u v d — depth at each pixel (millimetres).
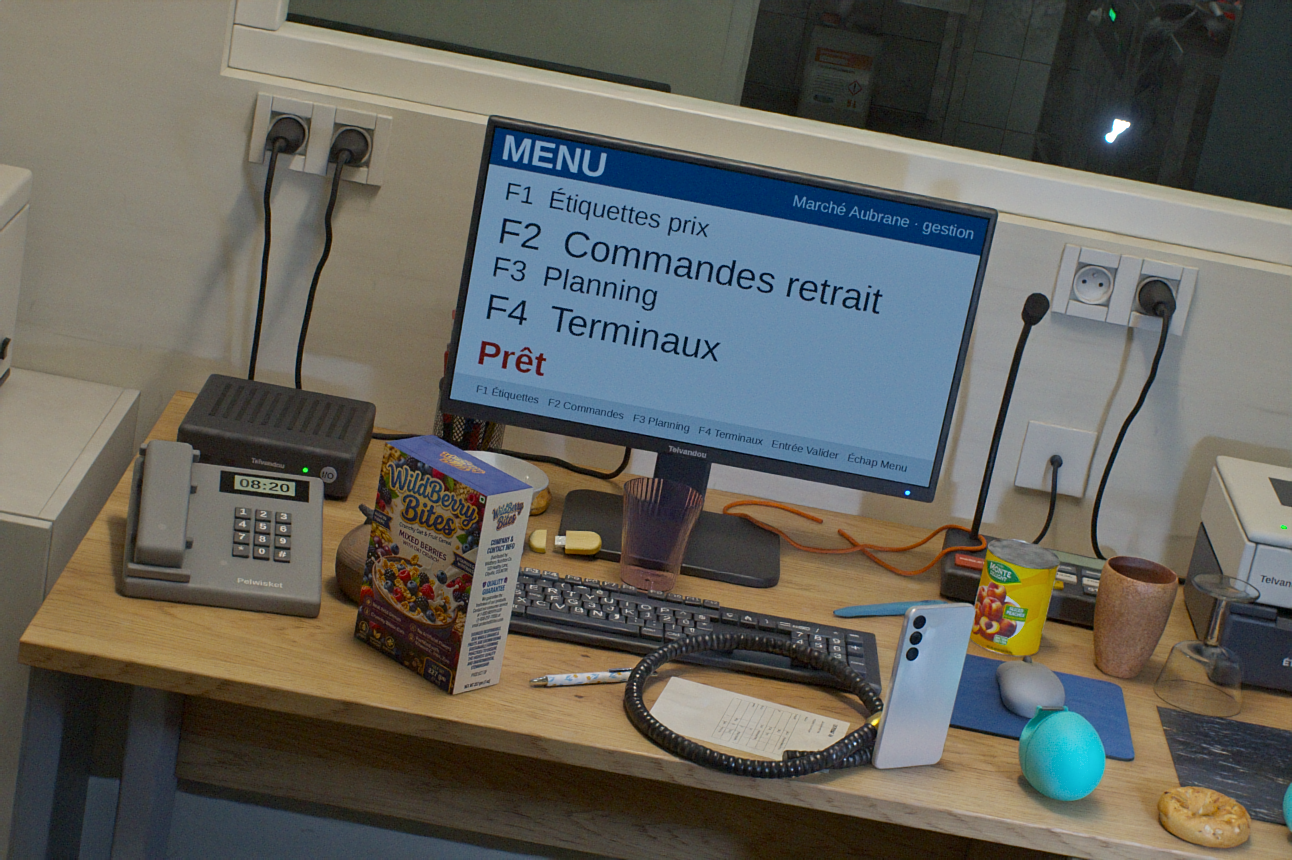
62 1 3265
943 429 3167
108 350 3391
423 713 2700
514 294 3136
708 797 3363
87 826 3584
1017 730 2900
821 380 3154
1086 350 3348
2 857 3096
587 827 3381
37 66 3290
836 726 2839
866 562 3276
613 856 3391
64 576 2841
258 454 3141
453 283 3351
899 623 3122
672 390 3163
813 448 3178
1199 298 3324
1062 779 2730
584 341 3150
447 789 3372
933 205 3090
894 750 2762
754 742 2769
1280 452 3377
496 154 3089
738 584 3143
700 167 3085
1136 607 3045
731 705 2840
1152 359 3348
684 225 3106
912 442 3172
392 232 3335
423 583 2754
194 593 2829
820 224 3100
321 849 3582
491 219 3111
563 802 3372
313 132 3292
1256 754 2959
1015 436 3383
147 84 3291
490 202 3106
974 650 3088
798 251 3110
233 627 2801
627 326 3143
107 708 3534
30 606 3005
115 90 3295
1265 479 3239
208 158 3315
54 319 3382
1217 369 3349
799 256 3112
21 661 2697
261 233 3341
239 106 3295
